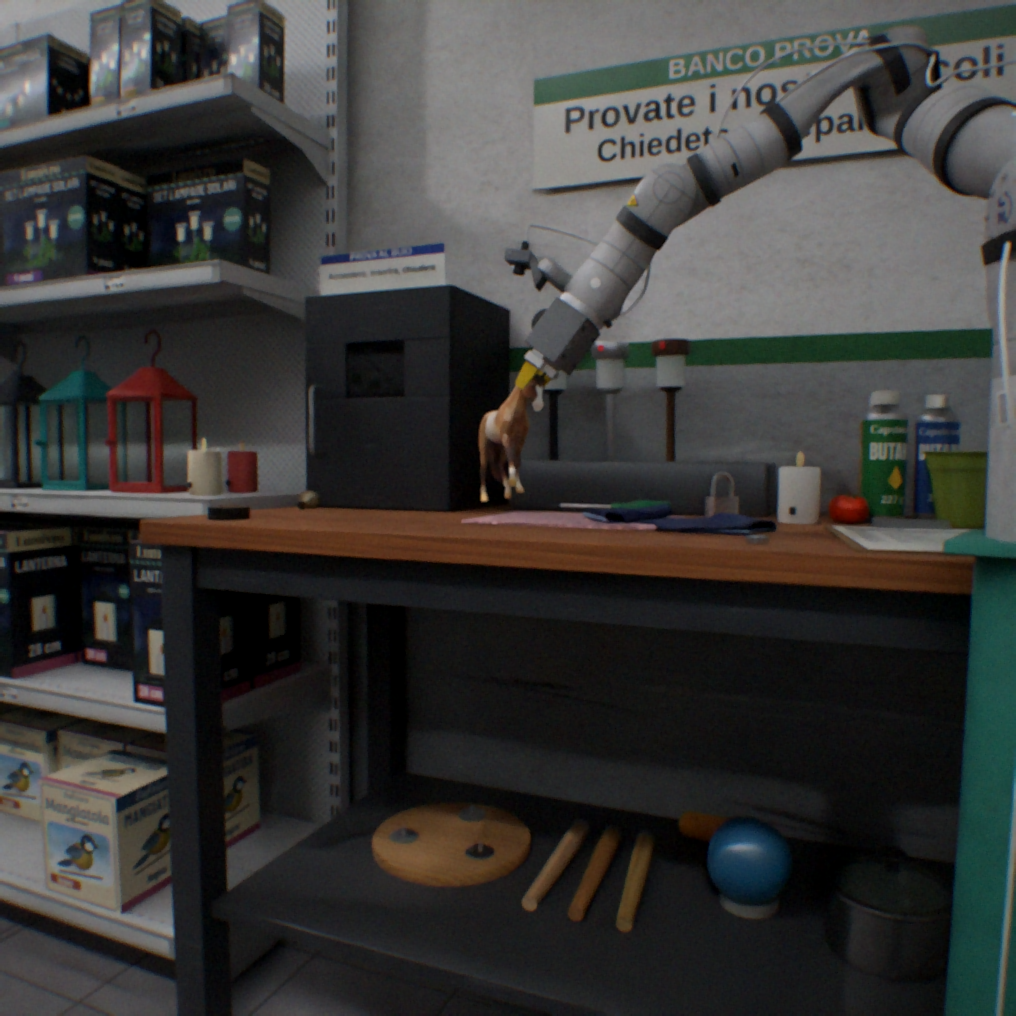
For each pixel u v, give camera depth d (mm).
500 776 1737
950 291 1362
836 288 1431
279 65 1592
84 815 1450
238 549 1129
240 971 1494
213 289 1607
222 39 1598
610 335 1592
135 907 1458
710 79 1476
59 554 1710
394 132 1746
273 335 1790
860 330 1420
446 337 1395
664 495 1394
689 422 1543
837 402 1441
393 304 1429
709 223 1508
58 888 1491
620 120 1544
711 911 1229
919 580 804
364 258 1470
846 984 1049
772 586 888
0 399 1723
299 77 1728
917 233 1376
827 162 1423
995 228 695
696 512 1375
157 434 1578
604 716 1641
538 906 1243
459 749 1771
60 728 1788
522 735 1712
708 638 1553
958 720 1394
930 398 1292
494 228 1671
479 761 1755
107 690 1557
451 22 1681
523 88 1630
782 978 1064
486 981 1063
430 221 1726
